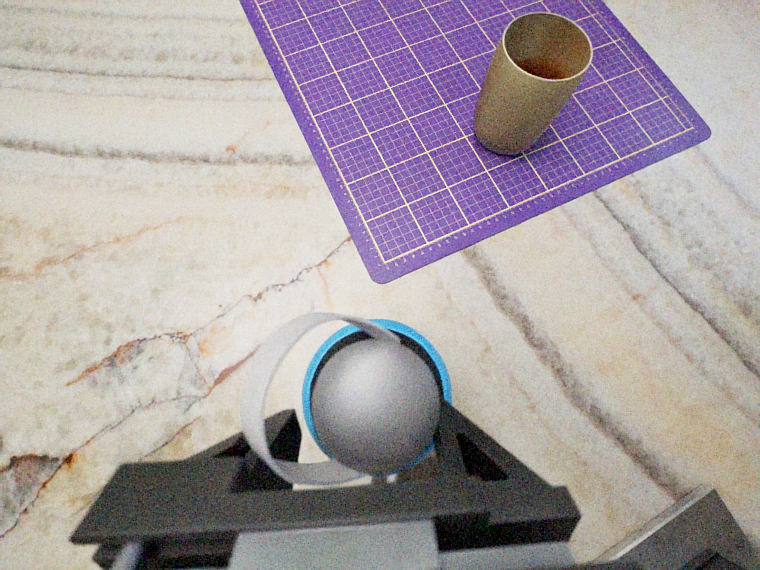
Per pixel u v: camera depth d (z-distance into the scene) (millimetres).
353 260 327
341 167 350
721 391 297
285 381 298
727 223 339
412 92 375
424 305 316
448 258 328
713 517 261
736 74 389
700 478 279
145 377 298
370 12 406
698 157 359
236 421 289
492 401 294
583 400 295
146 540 63
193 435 286
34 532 266
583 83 380
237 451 97
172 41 397
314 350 305
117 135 362
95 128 365
